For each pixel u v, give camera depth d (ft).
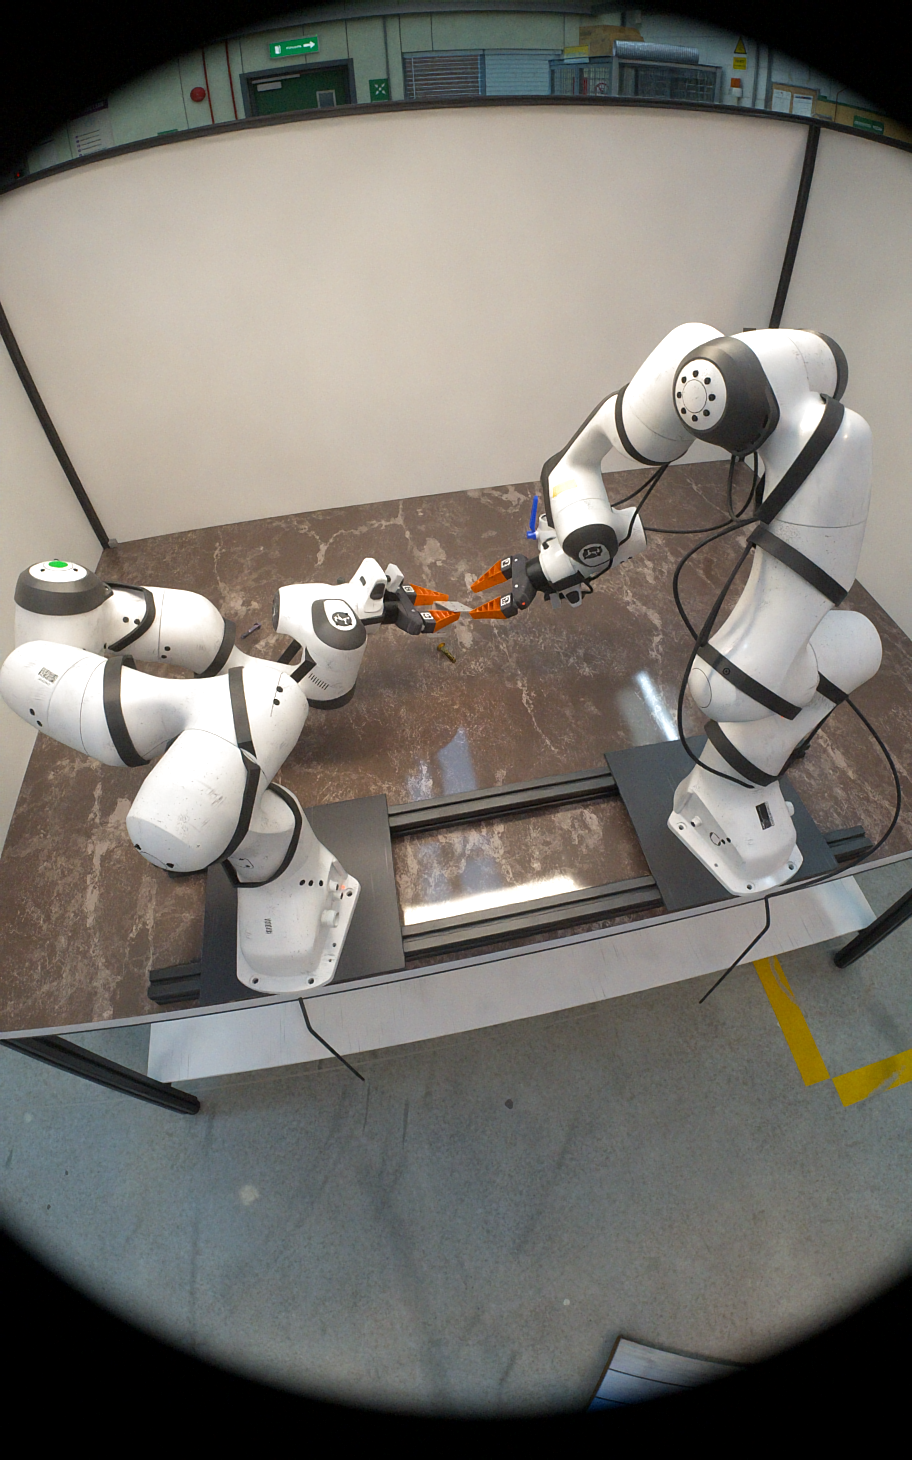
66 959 2.955
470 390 5.078
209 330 4.316
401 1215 4.387
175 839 1.898
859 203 3.780
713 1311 3.837
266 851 2.382
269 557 5.155
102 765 3.768
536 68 16.963
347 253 4.139
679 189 4.174
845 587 2.099
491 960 3.046
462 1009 4.729
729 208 4.318
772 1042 5.126
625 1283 4.027
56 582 2.318
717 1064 5.039
